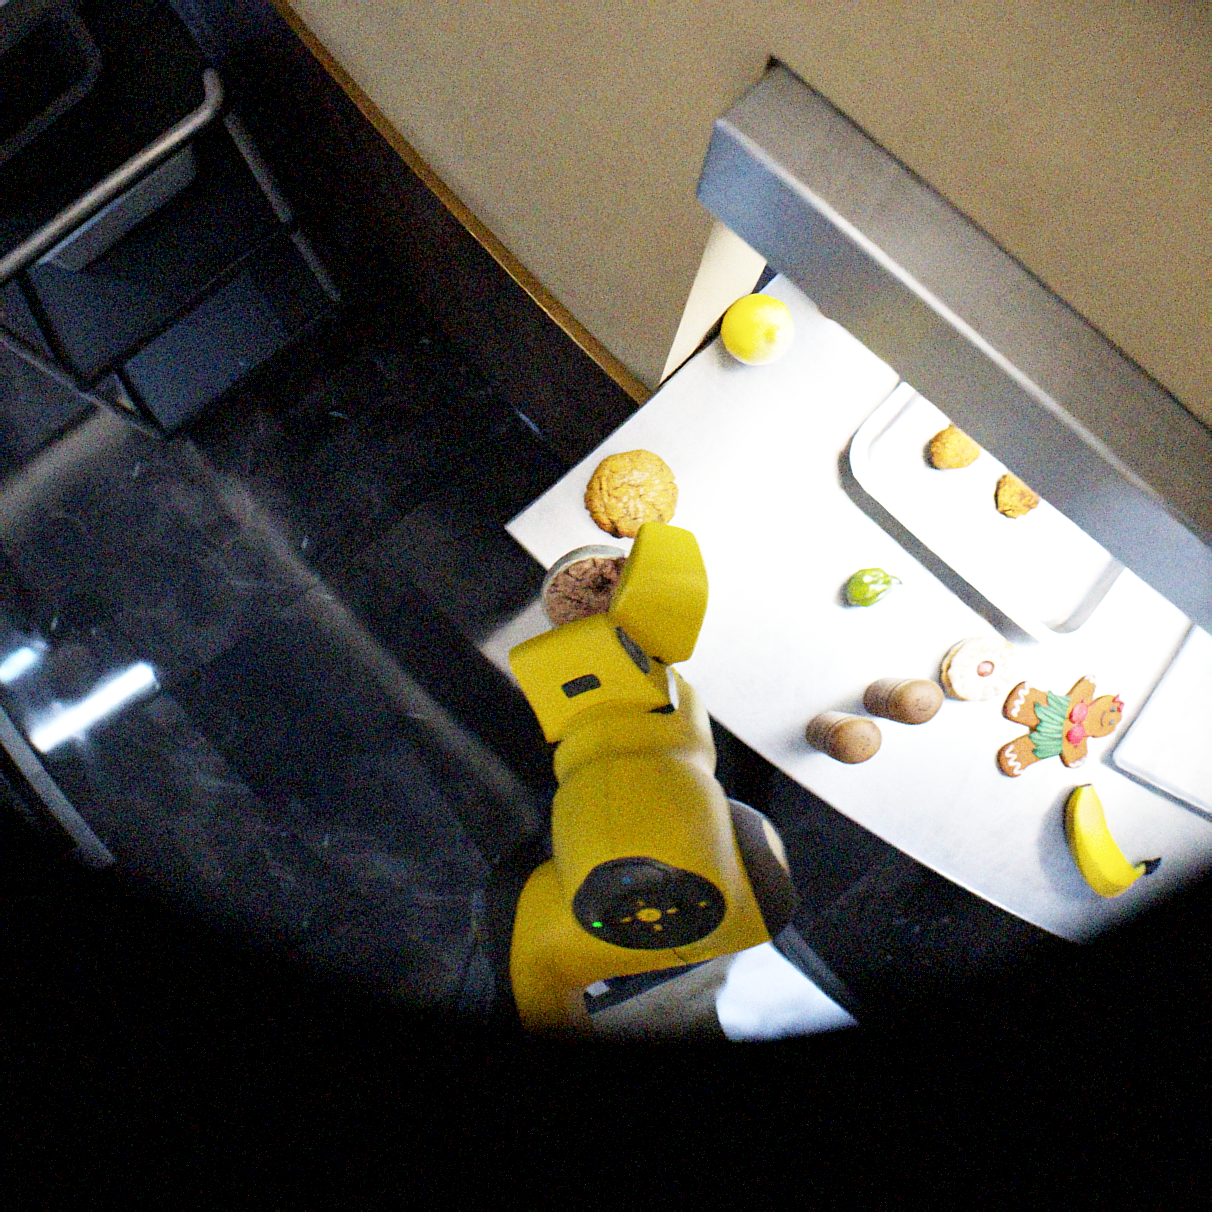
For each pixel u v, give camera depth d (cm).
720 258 61.4
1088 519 32.5
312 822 111.5
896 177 36.0
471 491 159.0
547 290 91.4
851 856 115.1
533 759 127.1
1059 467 32.1
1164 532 28.7
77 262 122.9
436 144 90.5
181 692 123.6
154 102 106.1
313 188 193.7
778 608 68.6
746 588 69.7
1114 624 66.4
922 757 59.4
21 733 106.2
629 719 37.3
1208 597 28.4
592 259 73.8
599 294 78.3
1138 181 26.9
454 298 132.1
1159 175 26.1
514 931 28.4
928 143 34.3
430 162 97.2
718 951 27.6
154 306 124.3
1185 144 24.6
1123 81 25.4
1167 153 25.4
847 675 64.7
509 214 84.8
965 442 74.8
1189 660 62.6
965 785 57.2
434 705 131.8
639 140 53.7
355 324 176.7
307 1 100.3
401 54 81.6
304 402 165.4
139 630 129.7
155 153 92.8
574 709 39.1
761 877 29.8
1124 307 30.4
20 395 154.1
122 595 133.4
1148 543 29.9
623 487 73.0
